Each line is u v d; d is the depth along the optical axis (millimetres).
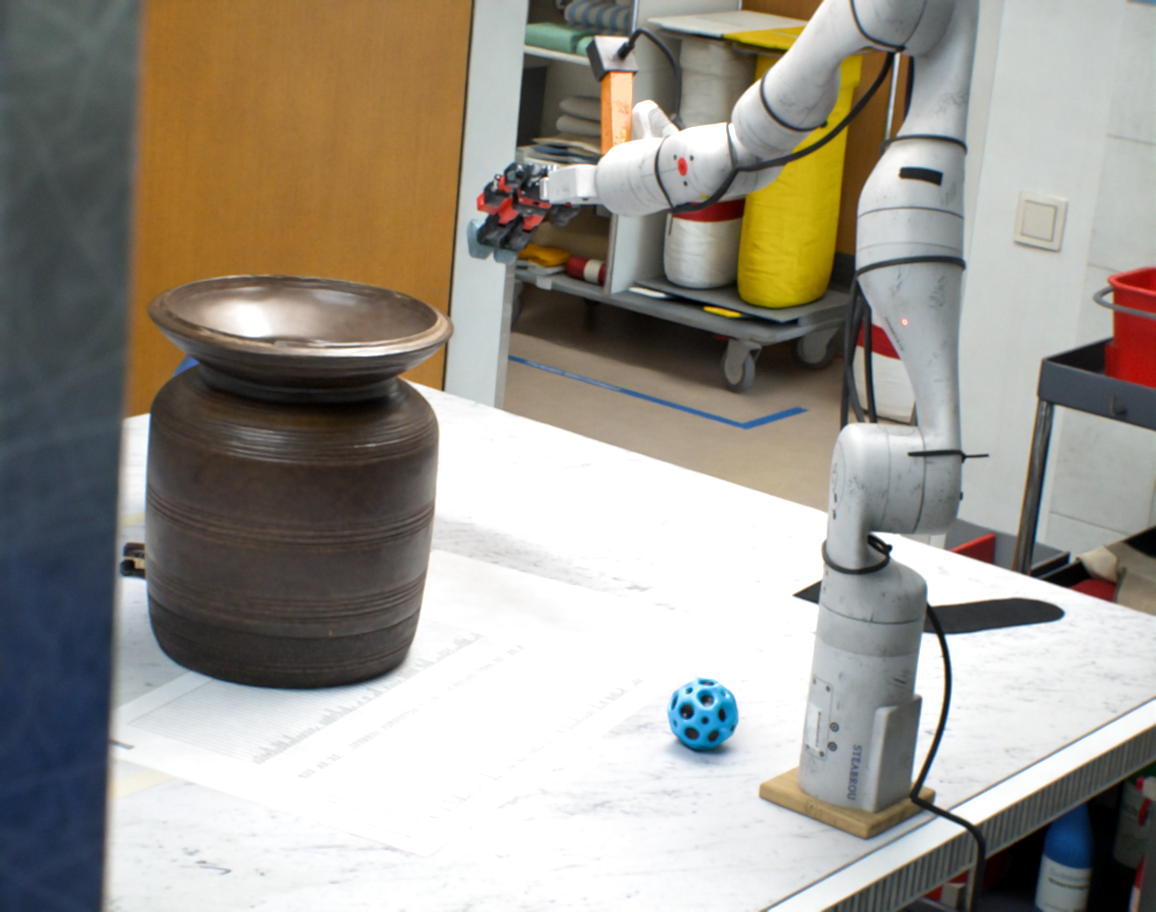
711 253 7011
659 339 7407
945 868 2263
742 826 2230
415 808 2204
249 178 4307
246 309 2534
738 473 6228
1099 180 3954
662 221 7197
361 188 4536
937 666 2641
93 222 324
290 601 2381
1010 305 4096
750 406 6812
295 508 2352
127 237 329
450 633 2604
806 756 2271
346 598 2398
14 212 313
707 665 2586
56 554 333
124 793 2181
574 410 6623
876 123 7169
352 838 2139
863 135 7201
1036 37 3984
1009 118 4038
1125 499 4023
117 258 328
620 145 2654
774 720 2464
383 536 2401
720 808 2262
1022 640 2738
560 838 2175
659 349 7297
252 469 2344
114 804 2159
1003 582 2913
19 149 311
